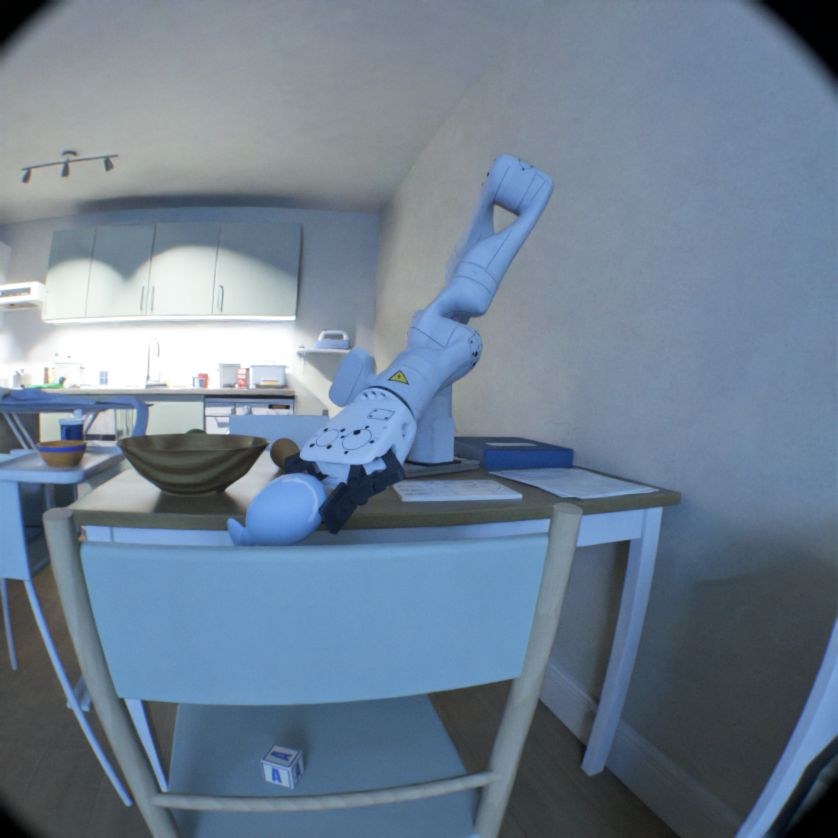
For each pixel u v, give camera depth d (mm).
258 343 3672
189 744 520
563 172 1288
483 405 1899
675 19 707
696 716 759
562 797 888
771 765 533
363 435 514
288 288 3397
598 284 1180
